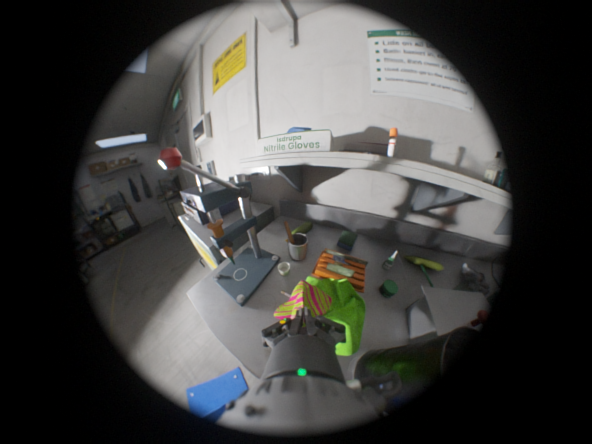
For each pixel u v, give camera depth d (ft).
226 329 0.553
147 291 2.246
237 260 1.145
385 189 1.228
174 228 6.675
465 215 0.654
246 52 0.933
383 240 1.388
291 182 1.455
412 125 0.721
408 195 1.085
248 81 1.268
